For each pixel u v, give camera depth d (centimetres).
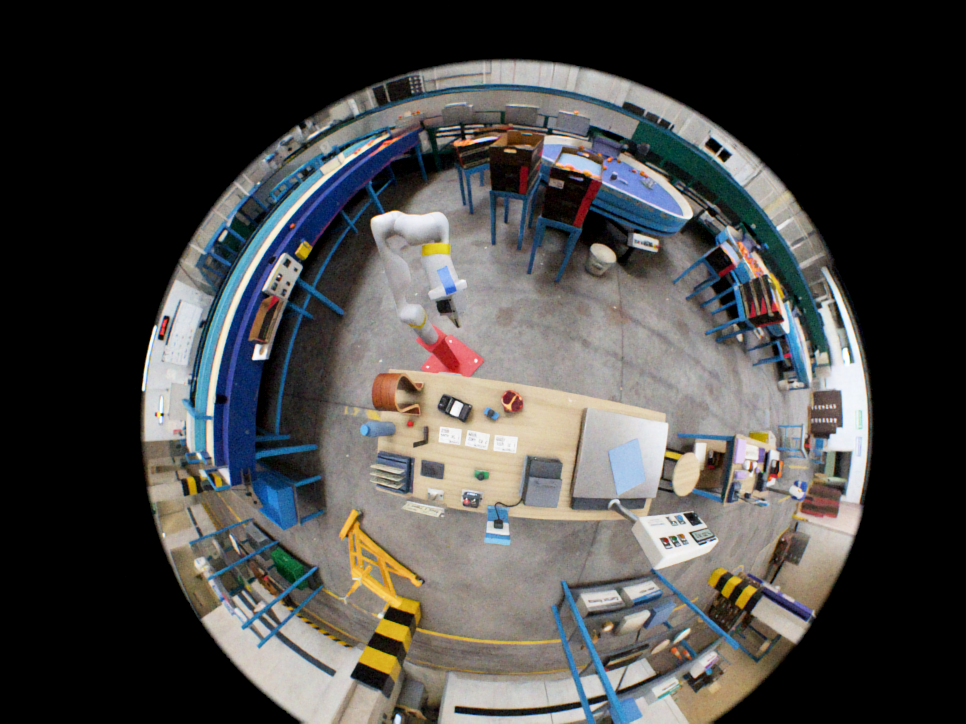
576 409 89.8
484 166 96.3
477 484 87.7
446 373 95.5
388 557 150.3
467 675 149.3
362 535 148.4
